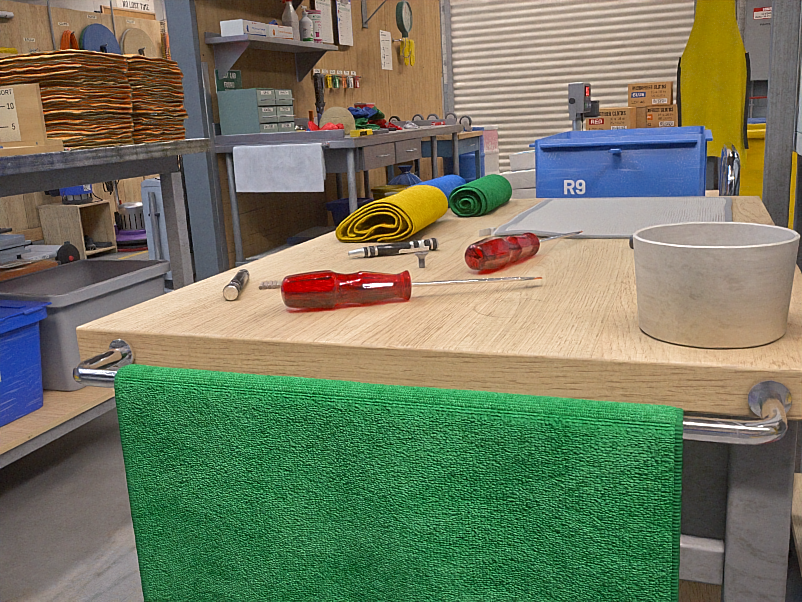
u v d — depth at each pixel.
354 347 0.581
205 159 3.792
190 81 3.718
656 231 0.594
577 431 0.460
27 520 1.989
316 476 0.537
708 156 3.944
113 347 0.659
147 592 0.617
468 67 8.268
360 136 3.708
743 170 4.023
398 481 0.510
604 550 0.470
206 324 0.659
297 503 0.546
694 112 3.889
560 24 7.832
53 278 2.599
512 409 0.474
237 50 3.783
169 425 0.569
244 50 4.071
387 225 1.012
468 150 5.995
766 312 0.513
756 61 7.243
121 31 6.693
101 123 2.138
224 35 3.741
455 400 0.488
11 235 5.123
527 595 0.502
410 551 0.516
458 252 0.923
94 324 0.679
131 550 1.822
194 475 0.573
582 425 0.458
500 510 0.492
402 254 0.930
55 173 2.040
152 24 7.067
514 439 0.476
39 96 1.921
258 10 4.185
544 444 0.469
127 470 0.594
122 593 1.656
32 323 2.094
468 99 8.337
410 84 6.396
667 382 0.506
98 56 2.087
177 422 0.565
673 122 6.511
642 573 0.465
